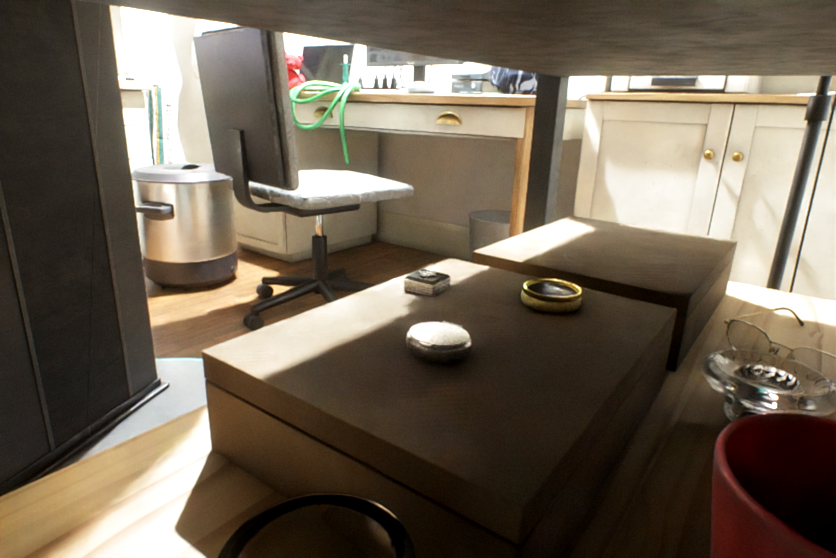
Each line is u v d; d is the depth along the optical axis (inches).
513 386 12.40
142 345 31.33
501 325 15.87
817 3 9.74
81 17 25.10
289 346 14.03
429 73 97.50
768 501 10.25
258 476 13.35
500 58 22.37
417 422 10.85
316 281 71.90
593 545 11.73
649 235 28.35
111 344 28.97
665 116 60.77
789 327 24.39
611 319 16.63
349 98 73.33
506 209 94.20
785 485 10.20
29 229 23.63
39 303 24.49
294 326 15.29
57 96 24.29
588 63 23.26
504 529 8.96
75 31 24.80
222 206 78.86
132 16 106.53
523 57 21.61
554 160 34.63
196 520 12.04
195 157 123.41
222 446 14.10
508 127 61.94
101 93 26.65
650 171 63.33
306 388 12.00
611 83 69.31
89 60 25.77
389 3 11.16
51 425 25.79
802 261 56.26
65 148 24.97
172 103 116.55
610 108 64.18
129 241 29.49
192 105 120.23
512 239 26.44
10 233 22.76
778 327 24.35
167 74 114.38
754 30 12.98
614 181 66.11
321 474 11.73
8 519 11.88
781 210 56.37
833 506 9.98
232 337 64.85
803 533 10.26
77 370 26.95
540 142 34.41
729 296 28.33
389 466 10.33
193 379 34.44
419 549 10.36
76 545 11.26
